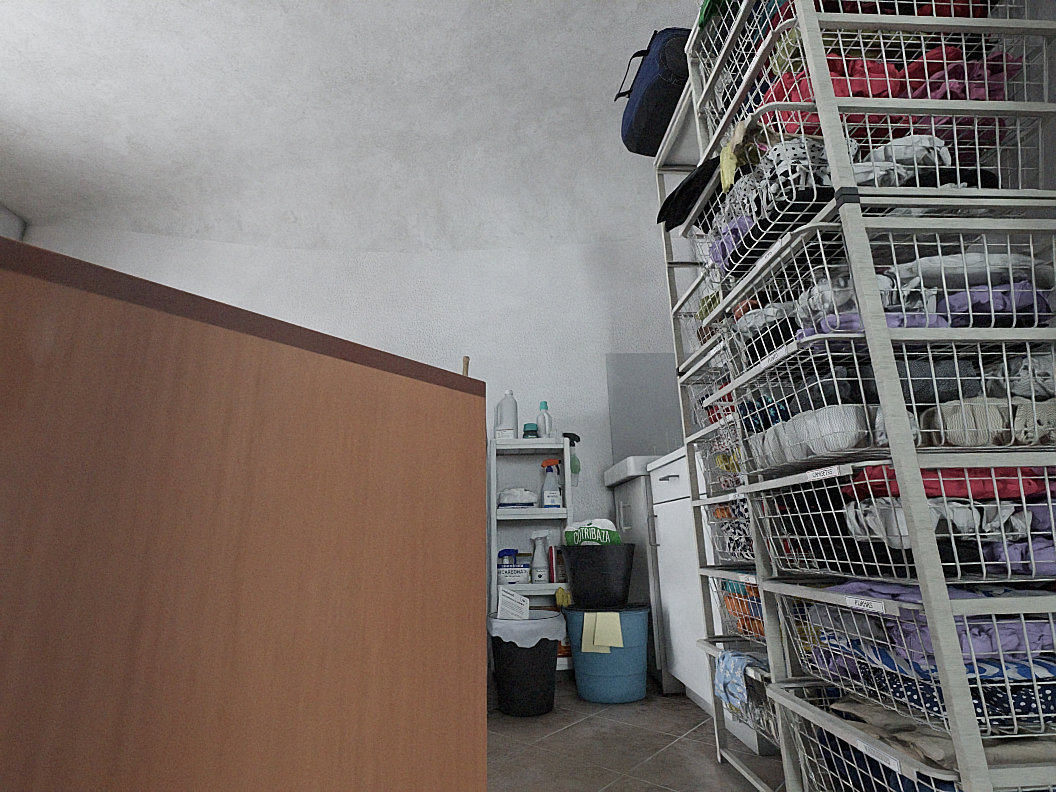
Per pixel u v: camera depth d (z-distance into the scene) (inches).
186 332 13.03
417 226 116.72
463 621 18.13
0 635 9.62
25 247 10.94
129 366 11.96
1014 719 25.53
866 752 27.46
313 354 15.62
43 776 9.70
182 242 113.99
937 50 37.78
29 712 9.72
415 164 110.58
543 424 99.59
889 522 28.89
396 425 17.50
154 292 12.65
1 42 76.50
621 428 107.68
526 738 60.48
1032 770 23.66
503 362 110.40
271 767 12.66
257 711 12.65
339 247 115.63
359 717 14.60
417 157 109.40
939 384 30.64
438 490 18.38
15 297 10.67
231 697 12.29
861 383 29.49
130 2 73.72
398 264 115.31
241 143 100.57
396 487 17.03
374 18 80.76
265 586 13.34
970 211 35.46
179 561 12.00
